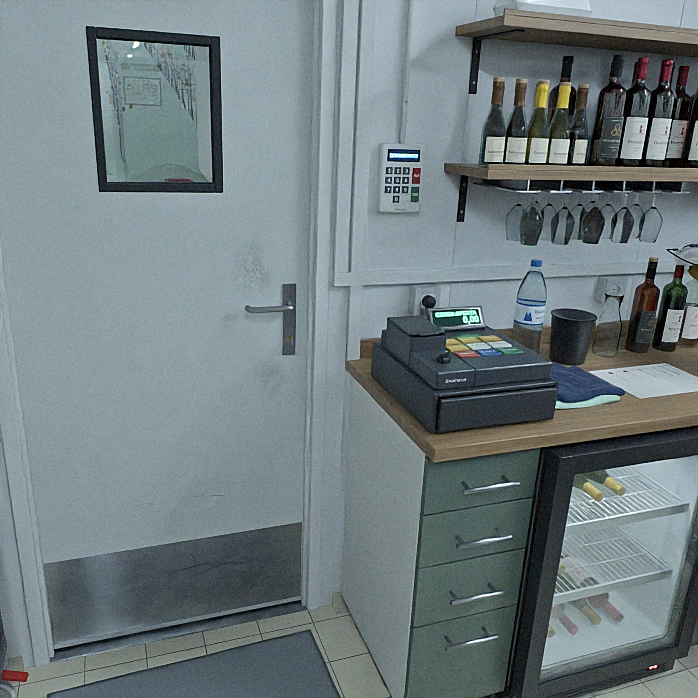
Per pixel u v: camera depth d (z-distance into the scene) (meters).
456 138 1.917
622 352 2.184
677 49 1.913
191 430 1.985
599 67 1.995
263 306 1.934
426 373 1.568
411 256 1.992
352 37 1.710
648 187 1.916
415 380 1.600
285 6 1.694
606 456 1.620
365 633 2.034
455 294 2.085
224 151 1.759
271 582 2.260
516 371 1.588
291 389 2.051
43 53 1.554
